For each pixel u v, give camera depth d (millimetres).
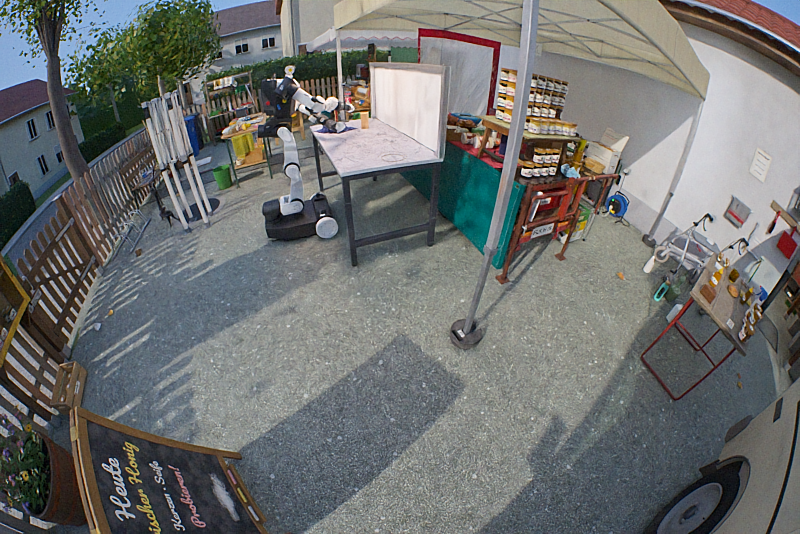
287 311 1883
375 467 1137
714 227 1718
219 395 1363
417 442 1238
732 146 1227
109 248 2357
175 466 660
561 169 1819
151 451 608
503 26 3006
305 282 2102
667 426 1043
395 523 919
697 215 1914
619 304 1876
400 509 973
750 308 734
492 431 1260
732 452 454
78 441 329
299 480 1058
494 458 1146
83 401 1053
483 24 2946
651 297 1908
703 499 409
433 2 2418
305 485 1042
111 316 1704
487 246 1247
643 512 693
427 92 1827
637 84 2082
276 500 961
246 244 2477
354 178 1766
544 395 1388
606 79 2457
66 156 2149
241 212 2948
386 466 1142
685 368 1318
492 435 1243
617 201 2754
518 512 908
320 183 3183
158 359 1480
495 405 1373
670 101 1772
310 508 953
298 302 1948
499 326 1787
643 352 1445
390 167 1804
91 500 225
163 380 1368
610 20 1101
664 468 844
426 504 990
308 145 4747
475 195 2090
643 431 1077
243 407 1328
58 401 944
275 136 1992
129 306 1816
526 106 816
